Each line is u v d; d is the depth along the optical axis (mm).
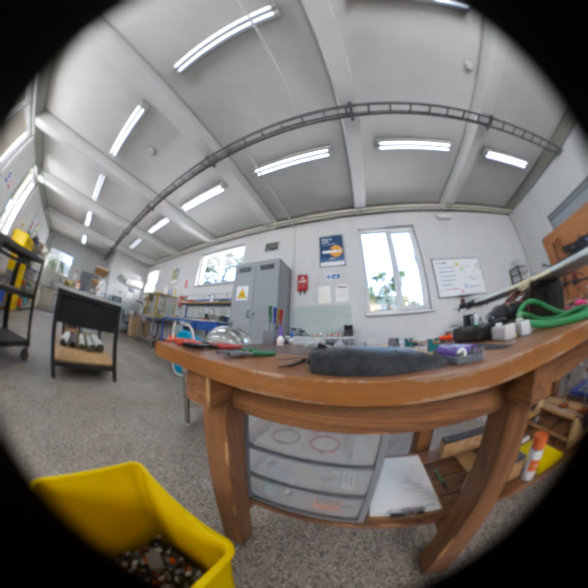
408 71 543
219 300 3231
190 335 2117
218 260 3996
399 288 2358
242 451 267
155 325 4432
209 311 3501
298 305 2854
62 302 578
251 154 1993
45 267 1871
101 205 2205
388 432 174
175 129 1346
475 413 117
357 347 214
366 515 140
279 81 968
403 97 881
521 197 970
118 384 929
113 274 4276
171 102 862
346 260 2769
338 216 3061
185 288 4198
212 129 1503
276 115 1411
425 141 1307
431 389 118
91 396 519
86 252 3809
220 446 235
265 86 1022
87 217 2274
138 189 2036
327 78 900
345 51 545
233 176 2157
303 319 2751
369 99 1054
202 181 2403
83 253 3663
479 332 241
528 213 916
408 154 1647
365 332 2334
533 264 1020
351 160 1816
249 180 2493
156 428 624
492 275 1616
